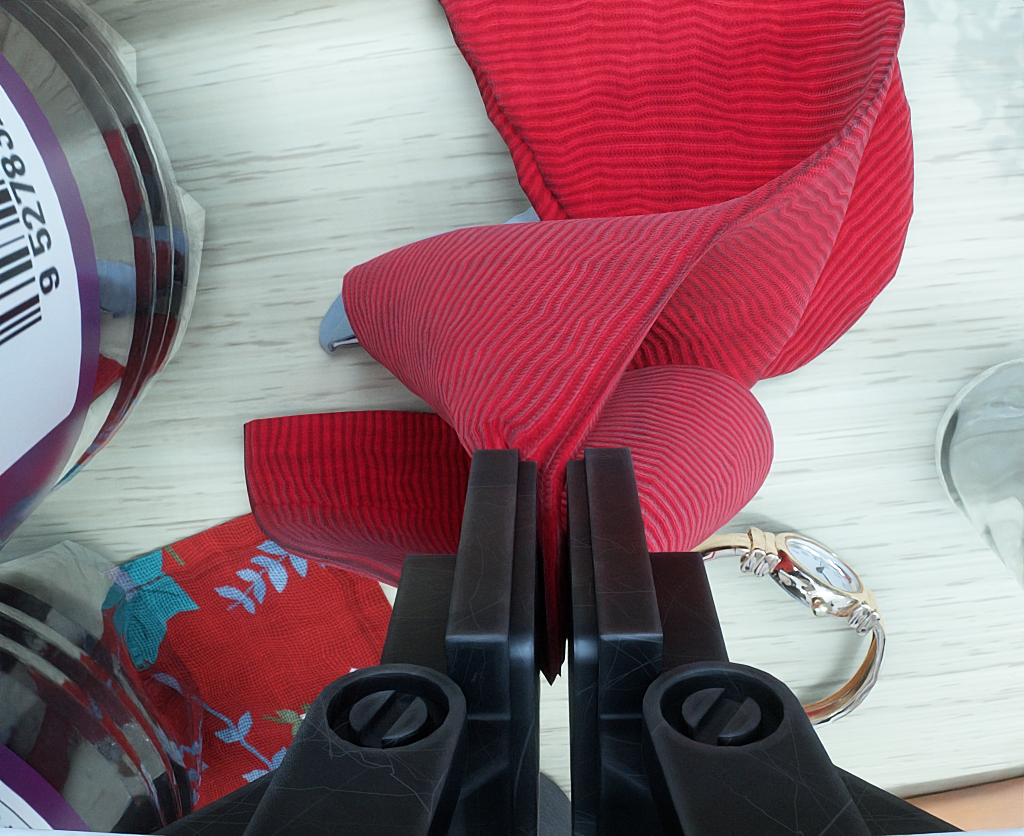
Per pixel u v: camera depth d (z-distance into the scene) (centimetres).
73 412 14.7
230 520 24.4
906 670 25.1
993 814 25.6
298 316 22.6
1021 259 21.4
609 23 18.9
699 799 7.0
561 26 18.8
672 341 19.9
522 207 21.5
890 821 7.4
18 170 12.8
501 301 14.9
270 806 7.0
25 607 20.7
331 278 22.3
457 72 20.6
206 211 21.8
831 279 21.2
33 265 12.8
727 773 7.2
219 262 22.2
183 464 23.9
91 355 14.8
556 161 19.5
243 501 24.2
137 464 24.0
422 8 20.2
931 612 24.5
